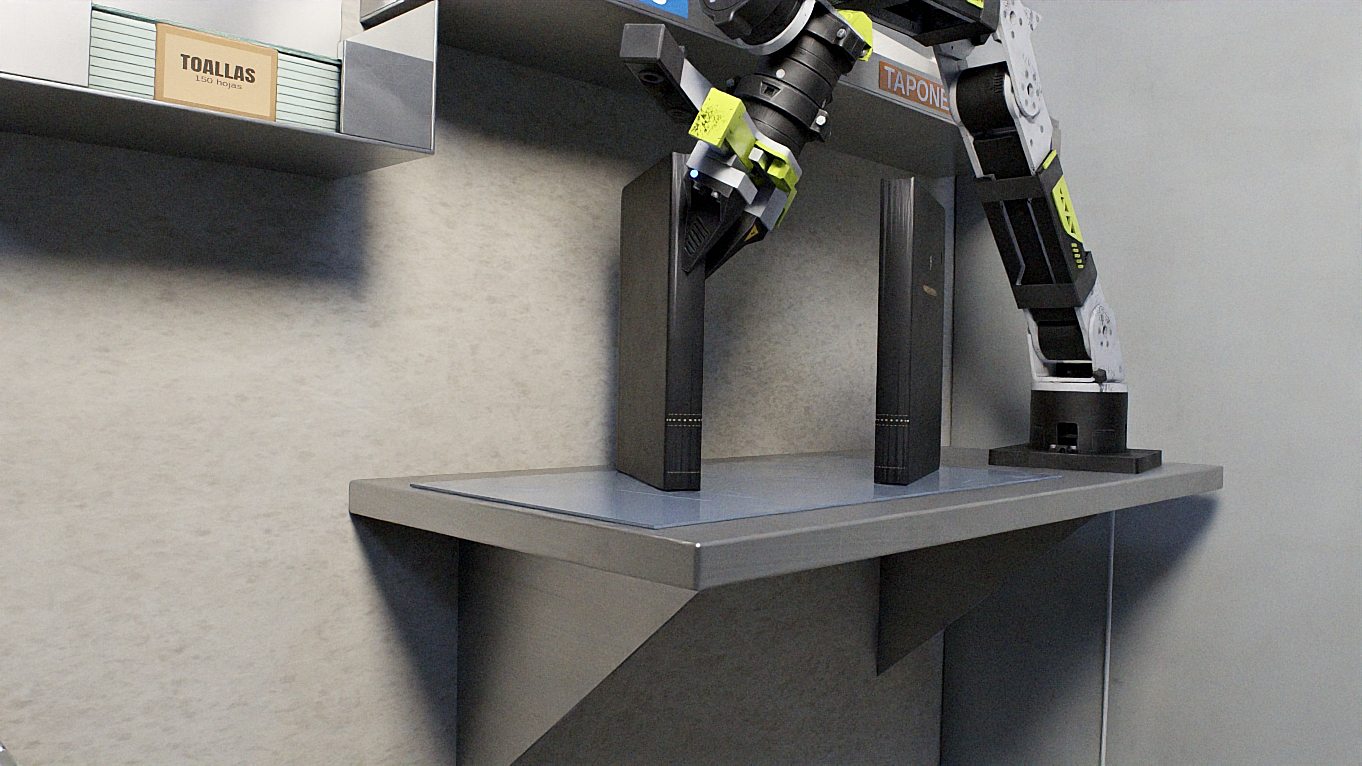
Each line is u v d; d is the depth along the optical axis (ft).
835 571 3.968
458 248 2.759
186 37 1.865
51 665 2.088
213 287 2.308
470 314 2.790
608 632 2.356
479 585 2.713
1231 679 3.702
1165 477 3.184
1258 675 3.638
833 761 3.992
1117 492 2.923
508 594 2.623
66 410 2.101
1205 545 3.774
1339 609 3.461
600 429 3.123
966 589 3.908
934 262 2.921
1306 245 3.544
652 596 2.257
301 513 2.467
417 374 2.681
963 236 4.484
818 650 3.906
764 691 3.689
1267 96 3.632
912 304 2.632
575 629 2.438
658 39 2.310
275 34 2.382
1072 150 4.142
